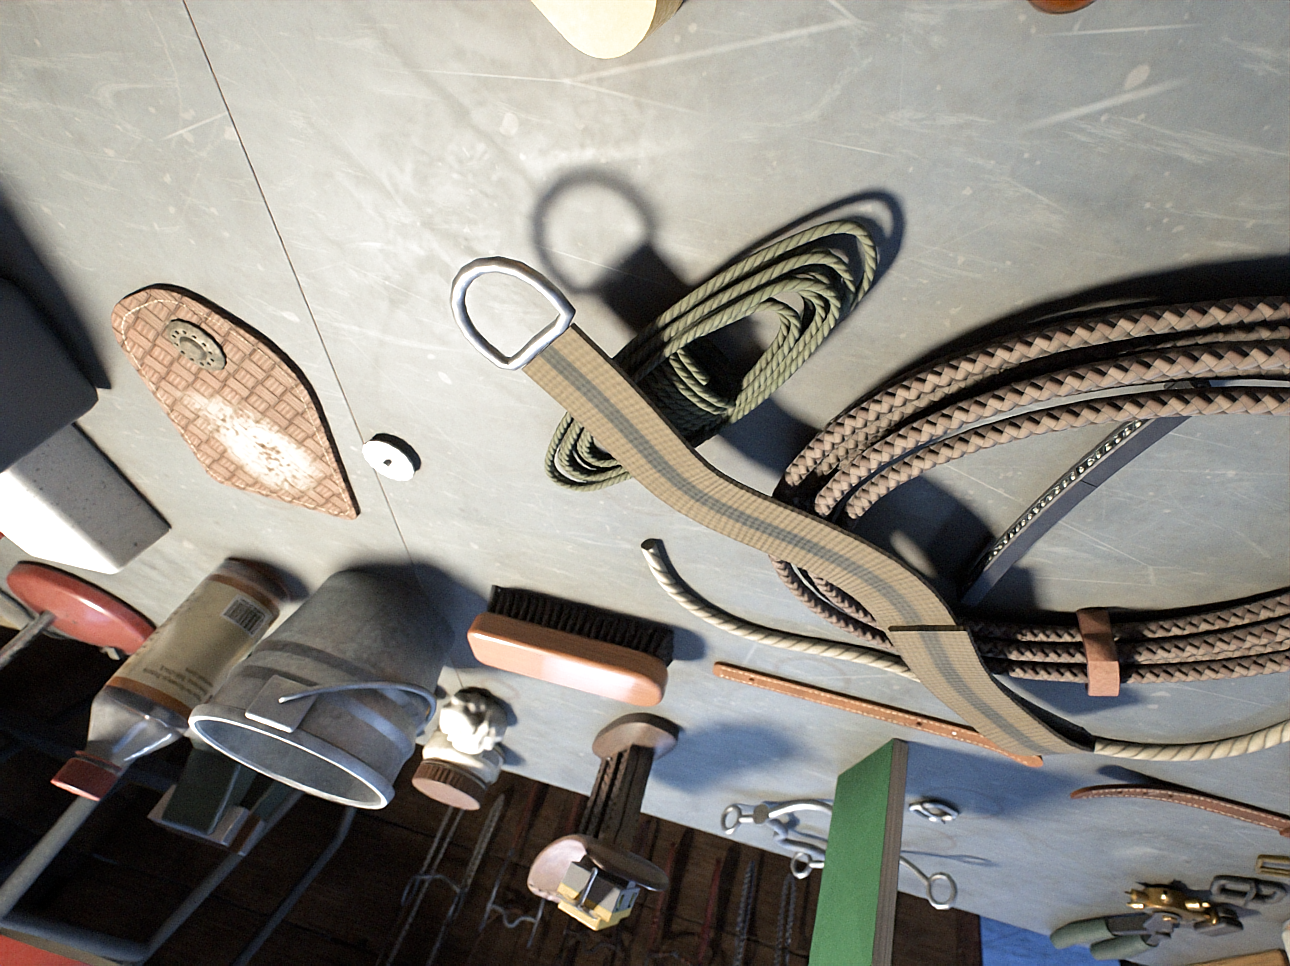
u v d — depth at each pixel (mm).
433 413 359
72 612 713
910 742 491
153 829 1781
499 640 451
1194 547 291
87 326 382
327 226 286
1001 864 621
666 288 265
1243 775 409
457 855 1792
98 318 374
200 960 1595
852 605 339
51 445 456
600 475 328
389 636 493
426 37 219
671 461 283
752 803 676
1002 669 347
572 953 1658
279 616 639
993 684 342
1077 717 410
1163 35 172
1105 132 190
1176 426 236
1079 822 515
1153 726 396
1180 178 194
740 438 314
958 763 496
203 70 248
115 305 355
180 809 742
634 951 1671
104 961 671
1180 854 510
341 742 438
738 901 1764
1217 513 275
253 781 827
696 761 632
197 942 1618
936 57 188
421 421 366
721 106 211
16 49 263
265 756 522
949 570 343
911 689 437
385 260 291
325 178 269
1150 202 200
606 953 1630
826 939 463
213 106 258
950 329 246
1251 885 502
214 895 1690
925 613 317
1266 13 164
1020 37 180
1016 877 635
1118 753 413
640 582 428
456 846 1807
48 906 1679
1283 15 164
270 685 428
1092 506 289
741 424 307
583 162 236
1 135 296
